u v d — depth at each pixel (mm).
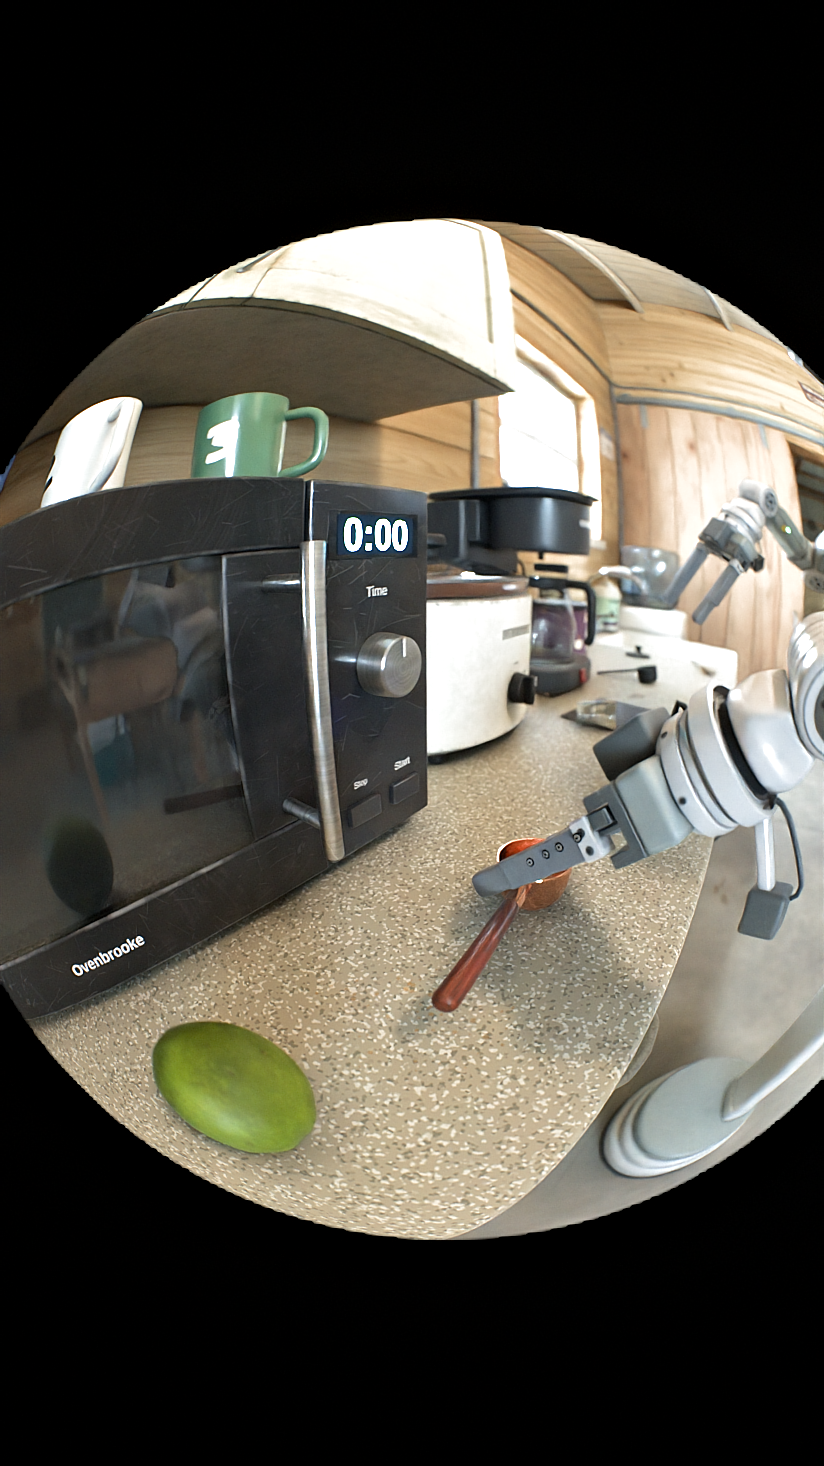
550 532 692
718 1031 899
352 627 290
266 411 262
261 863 263
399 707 345
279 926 273
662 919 275
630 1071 243
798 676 136
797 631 155
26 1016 75
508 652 524
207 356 281
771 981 1013
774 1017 852
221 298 153
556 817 413
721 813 172
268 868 269
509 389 525
